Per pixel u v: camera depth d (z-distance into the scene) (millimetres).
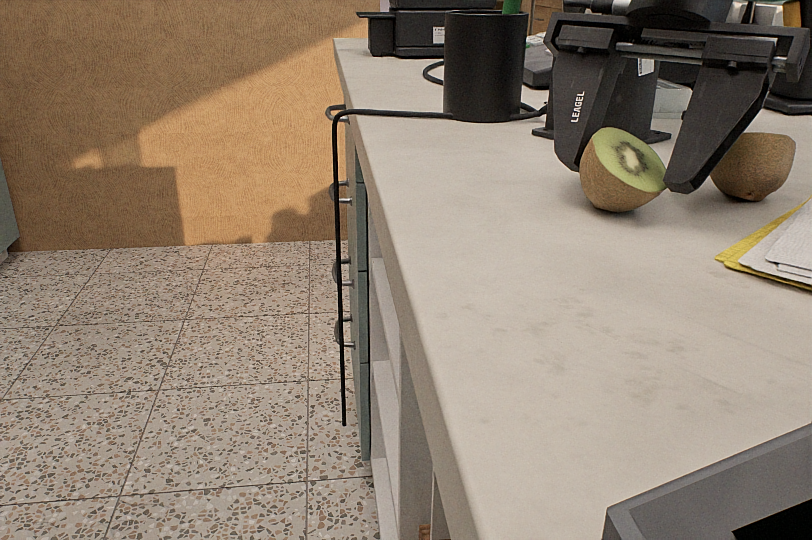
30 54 2371
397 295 359
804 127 648
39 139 2493
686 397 235
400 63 1078
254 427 1650
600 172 390
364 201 1175
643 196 388
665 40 399
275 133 2588
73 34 2361
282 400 1755
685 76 852
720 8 383
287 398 1763
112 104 2473
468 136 604
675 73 849
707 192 455
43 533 1338
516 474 198
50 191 2577
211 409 1717
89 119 2485
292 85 2522
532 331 277
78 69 2410
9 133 2472
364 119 670
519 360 256
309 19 2433
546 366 253
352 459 1545
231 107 2528
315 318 2169
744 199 441
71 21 2343
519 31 633
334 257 2632
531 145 575
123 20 2362
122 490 1452
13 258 2600
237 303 2263
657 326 282
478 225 393
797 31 358
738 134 387
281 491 1449
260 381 1835
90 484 1465
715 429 219
